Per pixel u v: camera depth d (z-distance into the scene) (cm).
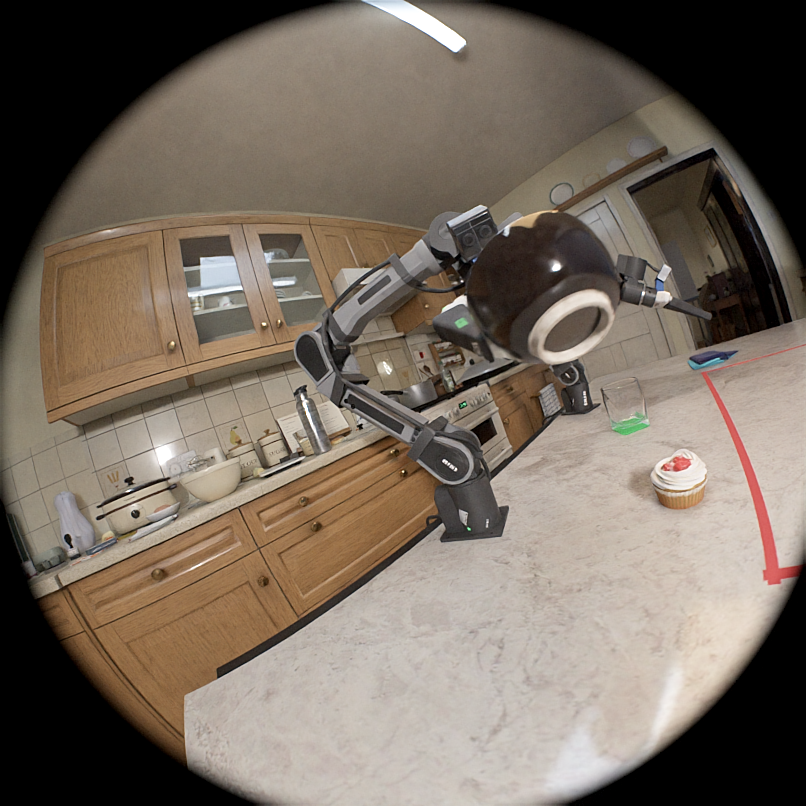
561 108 124.8
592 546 26.0
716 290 252.5
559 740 9.6
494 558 31.9
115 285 75.4
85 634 35.8
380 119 117.0
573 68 85.9
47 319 55.3
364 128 120.4
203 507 70.5
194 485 73.4
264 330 114.4
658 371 78.6
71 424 77.3
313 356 41.8
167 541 59.8
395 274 36.2
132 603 48.4
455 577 31.2
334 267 144.0
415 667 20.0
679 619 12.9
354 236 157.6
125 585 48.9
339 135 119.9
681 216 326.5
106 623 41.2
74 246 61.1
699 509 21.3
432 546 40.5
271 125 95.7
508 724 12.2
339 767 11.2
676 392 54.1
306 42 56.1
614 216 176.3
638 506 27.8
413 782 9.5
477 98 113.6
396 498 109.5
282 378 146.0
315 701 18.1
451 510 40.5
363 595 33.8
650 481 30.9
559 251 10.6
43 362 54.3
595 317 12.5
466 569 32.0
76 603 37.0
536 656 16.9
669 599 15.1
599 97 109.8
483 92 109.1
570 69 87.2
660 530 22.4
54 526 62.6
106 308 72.9
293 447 128.8
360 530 97.2
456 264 33.1
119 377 75.0
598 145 156.7
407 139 138.7
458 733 12.7
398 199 200.0
